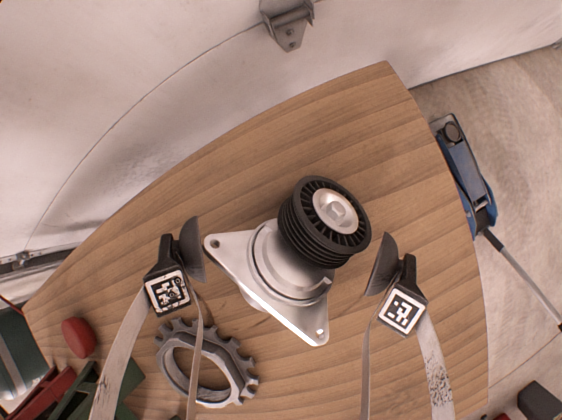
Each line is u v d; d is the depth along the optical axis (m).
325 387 0.190
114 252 0.218
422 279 0.170
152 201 0.204
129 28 0.139
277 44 0.279
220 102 0.372
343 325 0.183
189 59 0.233
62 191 0.307
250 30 0.229
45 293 0.268
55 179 0.263
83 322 0.234
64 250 0.560
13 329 0.392
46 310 0.275
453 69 0.612
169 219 0.201
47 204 0.299
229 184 0.190
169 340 0.186
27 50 0.081
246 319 0.196
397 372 0.178
